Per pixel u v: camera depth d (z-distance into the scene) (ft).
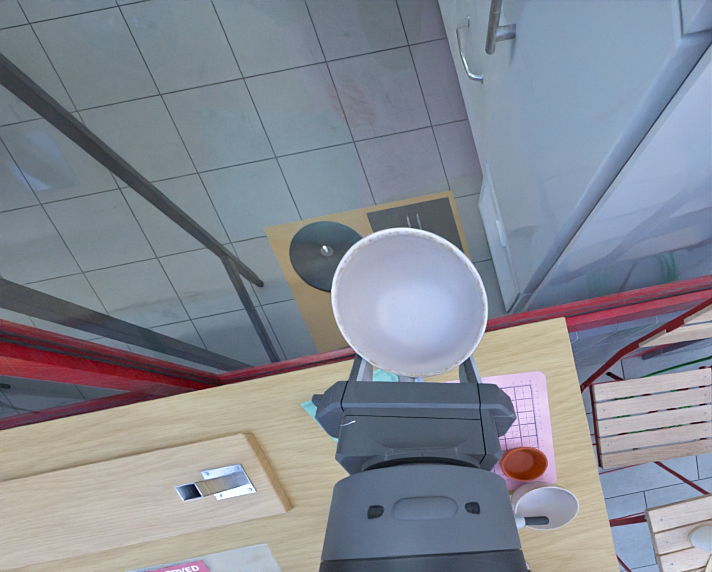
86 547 1.240
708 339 2.929
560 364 1.216
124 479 1.174
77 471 1.156
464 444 0.402
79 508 1.195
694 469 4.203
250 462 1.185
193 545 1.333
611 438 2.486
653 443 2.520
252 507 1.235
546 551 1.447
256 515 1.246
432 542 0.257
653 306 1.752
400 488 0.290
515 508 1.152
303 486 1.290
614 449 2.514
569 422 1.283
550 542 1.435
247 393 1.177
